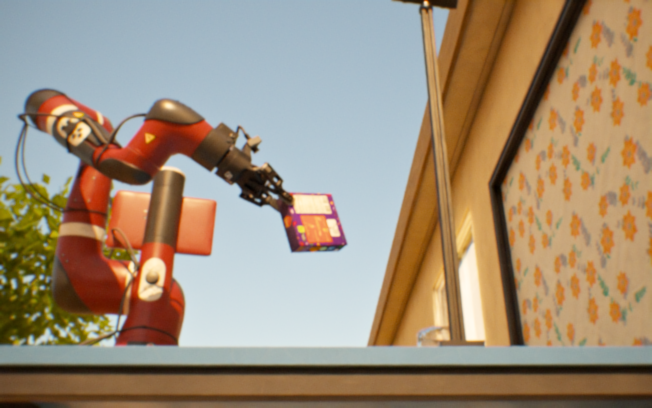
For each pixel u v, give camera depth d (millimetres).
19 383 802
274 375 816
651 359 829
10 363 805
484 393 812
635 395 819
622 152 1435
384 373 821
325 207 1419
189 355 816
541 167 1989
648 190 1316
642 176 1341
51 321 7473
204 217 1636
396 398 821
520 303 2199
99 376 810
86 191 1575
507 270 2295
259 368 821
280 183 1338
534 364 822
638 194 1359
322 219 1395
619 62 1451
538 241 2013
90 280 1491
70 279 1487
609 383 822
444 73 3030
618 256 1452
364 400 830
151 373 813
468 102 3175
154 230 1531
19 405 957
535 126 2049
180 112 1299
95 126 1356
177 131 1295
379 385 813
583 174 1657
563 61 1803
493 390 814
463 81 3034
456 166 3691
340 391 808
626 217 1414
